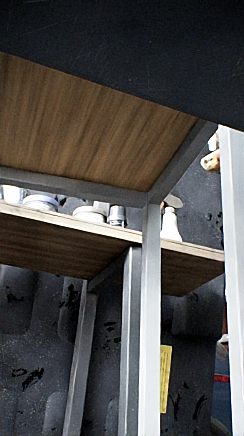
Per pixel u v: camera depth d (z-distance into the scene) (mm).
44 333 1518
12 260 1407
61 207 1595
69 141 951
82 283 1582
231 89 437
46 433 1475
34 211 1196
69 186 1052
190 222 1771
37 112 880
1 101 858
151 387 948
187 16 371
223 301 1703
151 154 981
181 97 447
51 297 1542
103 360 1577
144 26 380
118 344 1602
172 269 1434
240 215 707
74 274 1486
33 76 804
